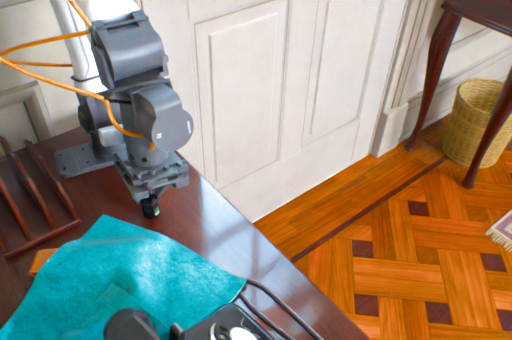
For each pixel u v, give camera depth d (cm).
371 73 171.8
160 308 64.7
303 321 63.9
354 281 159.2
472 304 154.1
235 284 67.7
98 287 66.6
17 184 80.2
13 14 83.8
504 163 206.3
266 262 71.4
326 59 150.2
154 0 99.9
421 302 154.1
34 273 68.0
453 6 164.0
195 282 68.1
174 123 56.6
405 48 174.2
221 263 71.1
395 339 144.3
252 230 76.0
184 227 76.0
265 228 175.1
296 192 185.6
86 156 86.2
